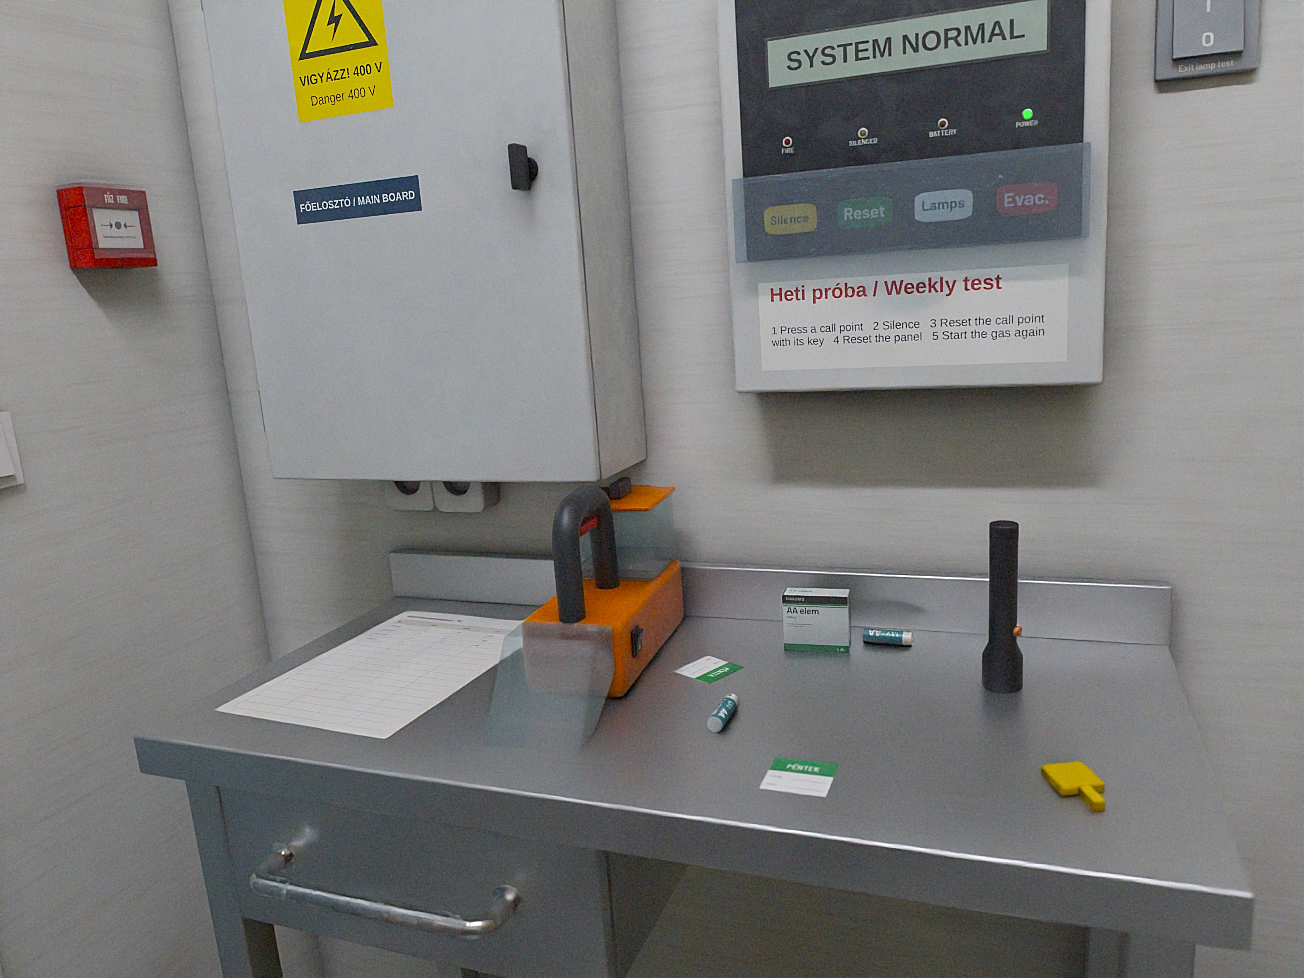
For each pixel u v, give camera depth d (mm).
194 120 1222
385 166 977
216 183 1231
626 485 1021
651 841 700
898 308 892
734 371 964
